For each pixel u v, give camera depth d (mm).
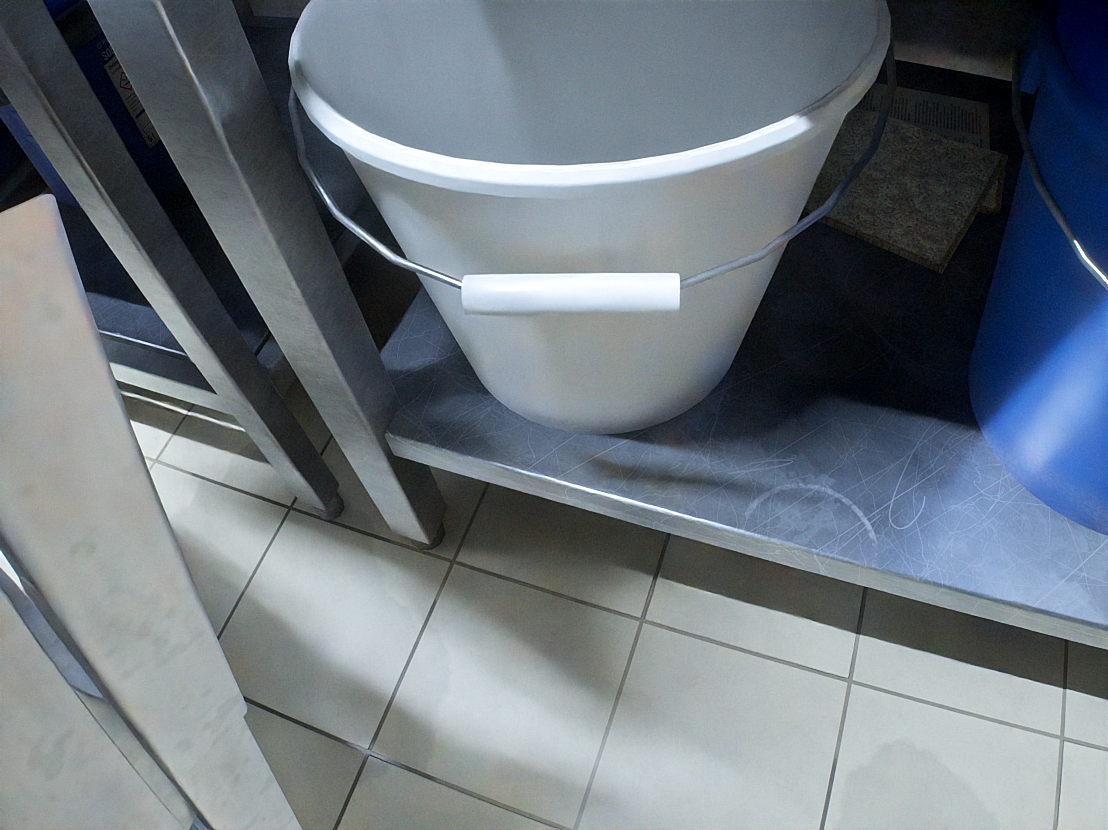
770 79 464
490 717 612
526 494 724
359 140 306
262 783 322
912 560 451
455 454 519
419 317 590
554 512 711
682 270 355
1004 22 725
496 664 636
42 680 180
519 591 671
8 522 150
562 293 308
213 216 362
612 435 517
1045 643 605
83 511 167
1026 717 574
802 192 363
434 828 566
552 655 637
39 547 160
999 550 450
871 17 343
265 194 351
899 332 548
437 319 588
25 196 768
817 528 468
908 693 594
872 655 614
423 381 555
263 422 571
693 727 595
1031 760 555
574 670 628
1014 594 434
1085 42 389
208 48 290
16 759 181
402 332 583
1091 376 361
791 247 603
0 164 748
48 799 197
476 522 711
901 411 511
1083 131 292
